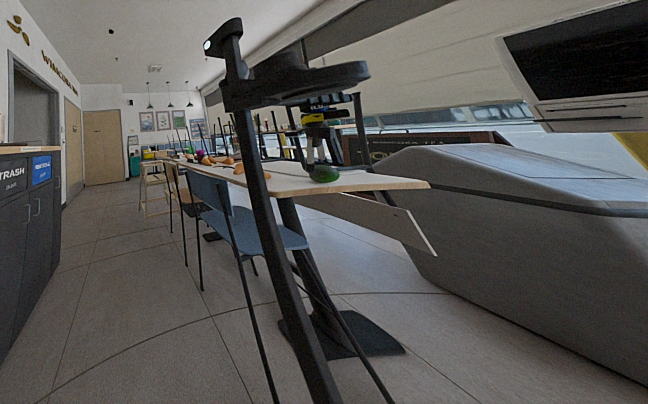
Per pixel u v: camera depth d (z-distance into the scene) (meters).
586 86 1.344
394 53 1.898
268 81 0.377
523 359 0.884
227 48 0.492
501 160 0.984
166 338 0.783
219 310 0.868
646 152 2.154
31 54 1.875
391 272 1.150
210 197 0.774
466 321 0.968
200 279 0.965
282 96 0.397
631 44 1.297
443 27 1.736
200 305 0.890
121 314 0.885
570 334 0.928
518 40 1.439
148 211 2.017
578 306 0.902
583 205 0.855
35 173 1.002
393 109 1.901
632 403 0.845
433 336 0.887
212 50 0.551
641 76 1.287
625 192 0.888
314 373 0.383
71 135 2.998
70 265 1.257
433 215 1.048
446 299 1.048
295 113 2.643
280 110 2.856
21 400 0.723
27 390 0.738
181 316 0.850
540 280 0.928
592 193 0.874
